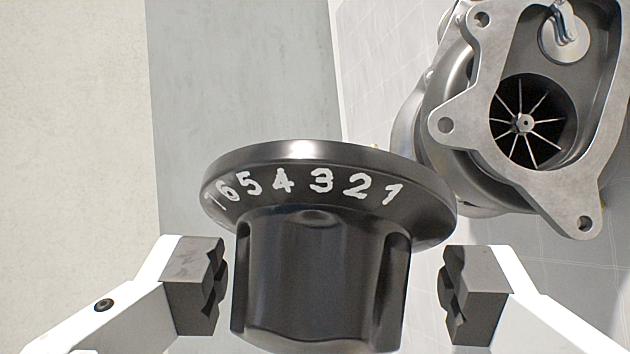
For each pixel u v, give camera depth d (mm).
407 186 69
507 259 87
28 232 732
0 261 715
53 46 770
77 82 778
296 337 67
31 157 743
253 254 74
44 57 764
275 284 69
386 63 669
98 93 788
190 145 834
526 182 233
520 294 78
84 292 752
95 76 789
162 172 813
